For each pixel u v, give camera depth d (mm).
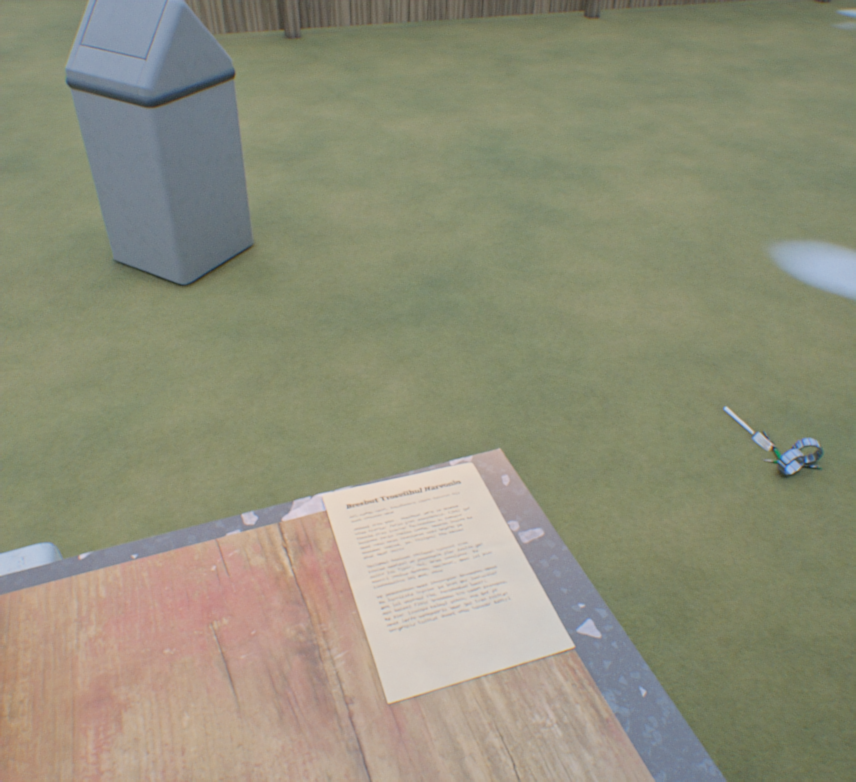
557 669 542
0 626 555
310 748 492
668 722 516
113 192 2372
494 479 694
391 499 667
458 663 543
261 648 548
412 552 621
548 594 596
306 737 497
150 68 2054
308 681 529
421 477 691
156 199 2285
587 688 531
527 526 651
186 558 610
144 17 2080
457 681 532
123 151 2240
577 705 521
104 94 2137
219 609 573
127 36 2095
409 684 529
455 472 697
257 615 570
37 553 1141
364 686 527
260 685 525
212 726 501
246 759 485
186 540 627
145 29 2074
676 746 503
